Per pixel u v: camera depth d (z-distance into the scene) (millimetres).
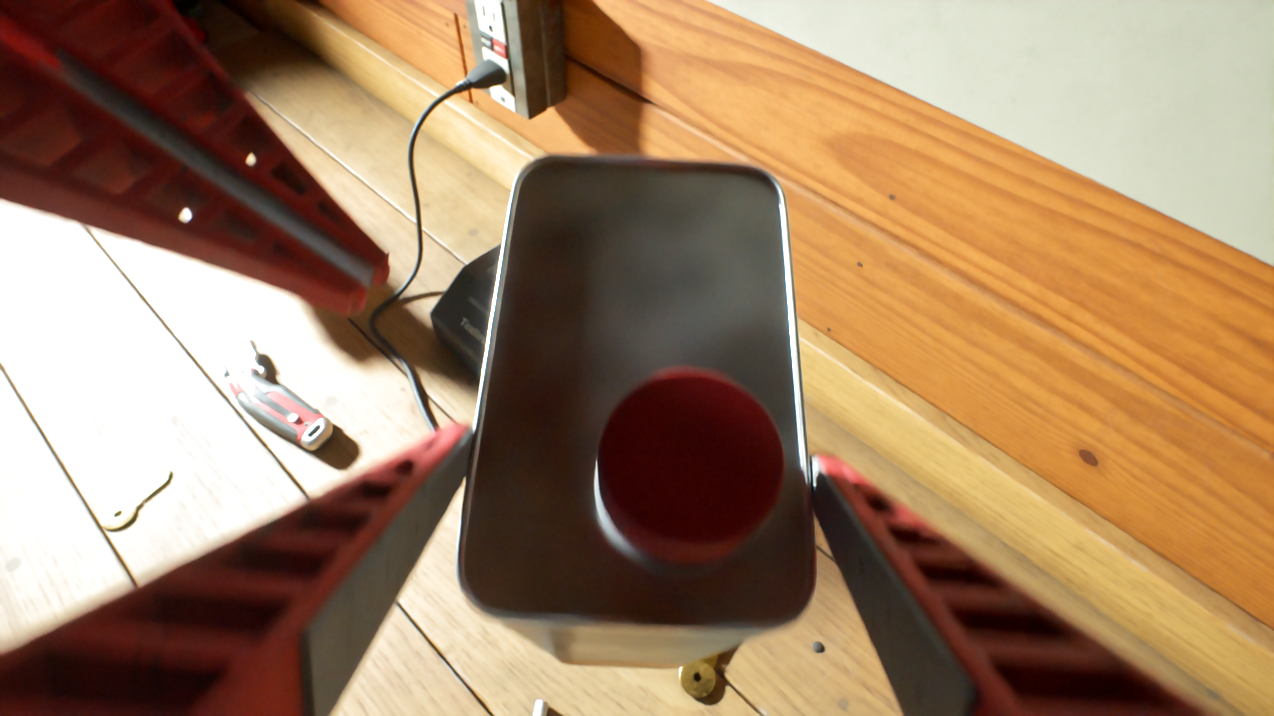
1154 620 457
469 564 119
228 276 656
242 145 135
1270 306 319
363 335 620
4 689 58
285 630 65
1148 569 438
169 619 71
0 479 519
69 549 489
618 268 149
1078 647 74
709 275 149
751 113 471
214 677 61
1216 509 400
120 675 61
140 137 119
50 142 118
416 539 98
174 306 630
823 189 467
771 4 373
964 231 410
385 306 635
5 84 115
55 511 506
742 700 446
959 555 93
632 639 141
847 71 402
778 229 156
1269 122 254
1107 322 381
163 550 491
